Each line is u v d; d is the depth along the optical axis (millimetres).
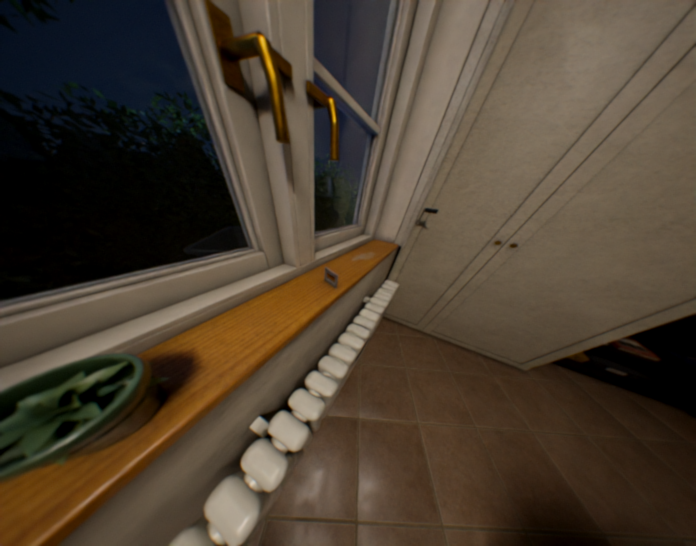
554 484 672
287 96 196
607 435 850
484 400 934
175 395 158
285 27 166
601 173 536
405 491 612
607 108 465
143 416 131
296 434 282
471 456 719
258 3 150
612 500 652
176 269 226
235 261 282
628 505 645
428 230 873
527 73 490
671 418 965
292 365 386
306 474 621
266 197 274
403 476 645
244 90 189
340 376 384
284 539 503
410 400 890
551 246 696
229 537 197
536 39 455
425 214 827
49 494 105
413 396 909
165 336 207
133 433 133
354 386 920
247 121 206
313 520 538
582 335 847
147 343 194
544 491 652
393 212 684
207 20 148
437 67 422
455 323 1160
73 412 107
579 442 809
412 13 357
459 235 823
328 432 735
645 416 958
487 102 552
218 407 218
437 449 726
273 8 153
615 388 1099
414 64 403
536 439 801
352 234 646
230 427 272
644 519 618
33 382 113
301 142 239
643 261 608
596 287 710
